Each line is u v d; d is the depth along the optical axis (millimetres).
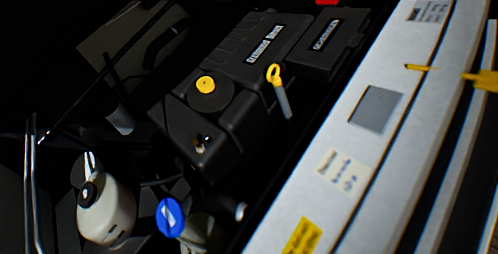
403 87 359
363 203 282
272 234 311
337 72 484
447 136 351
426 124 304
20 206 619
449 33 376
